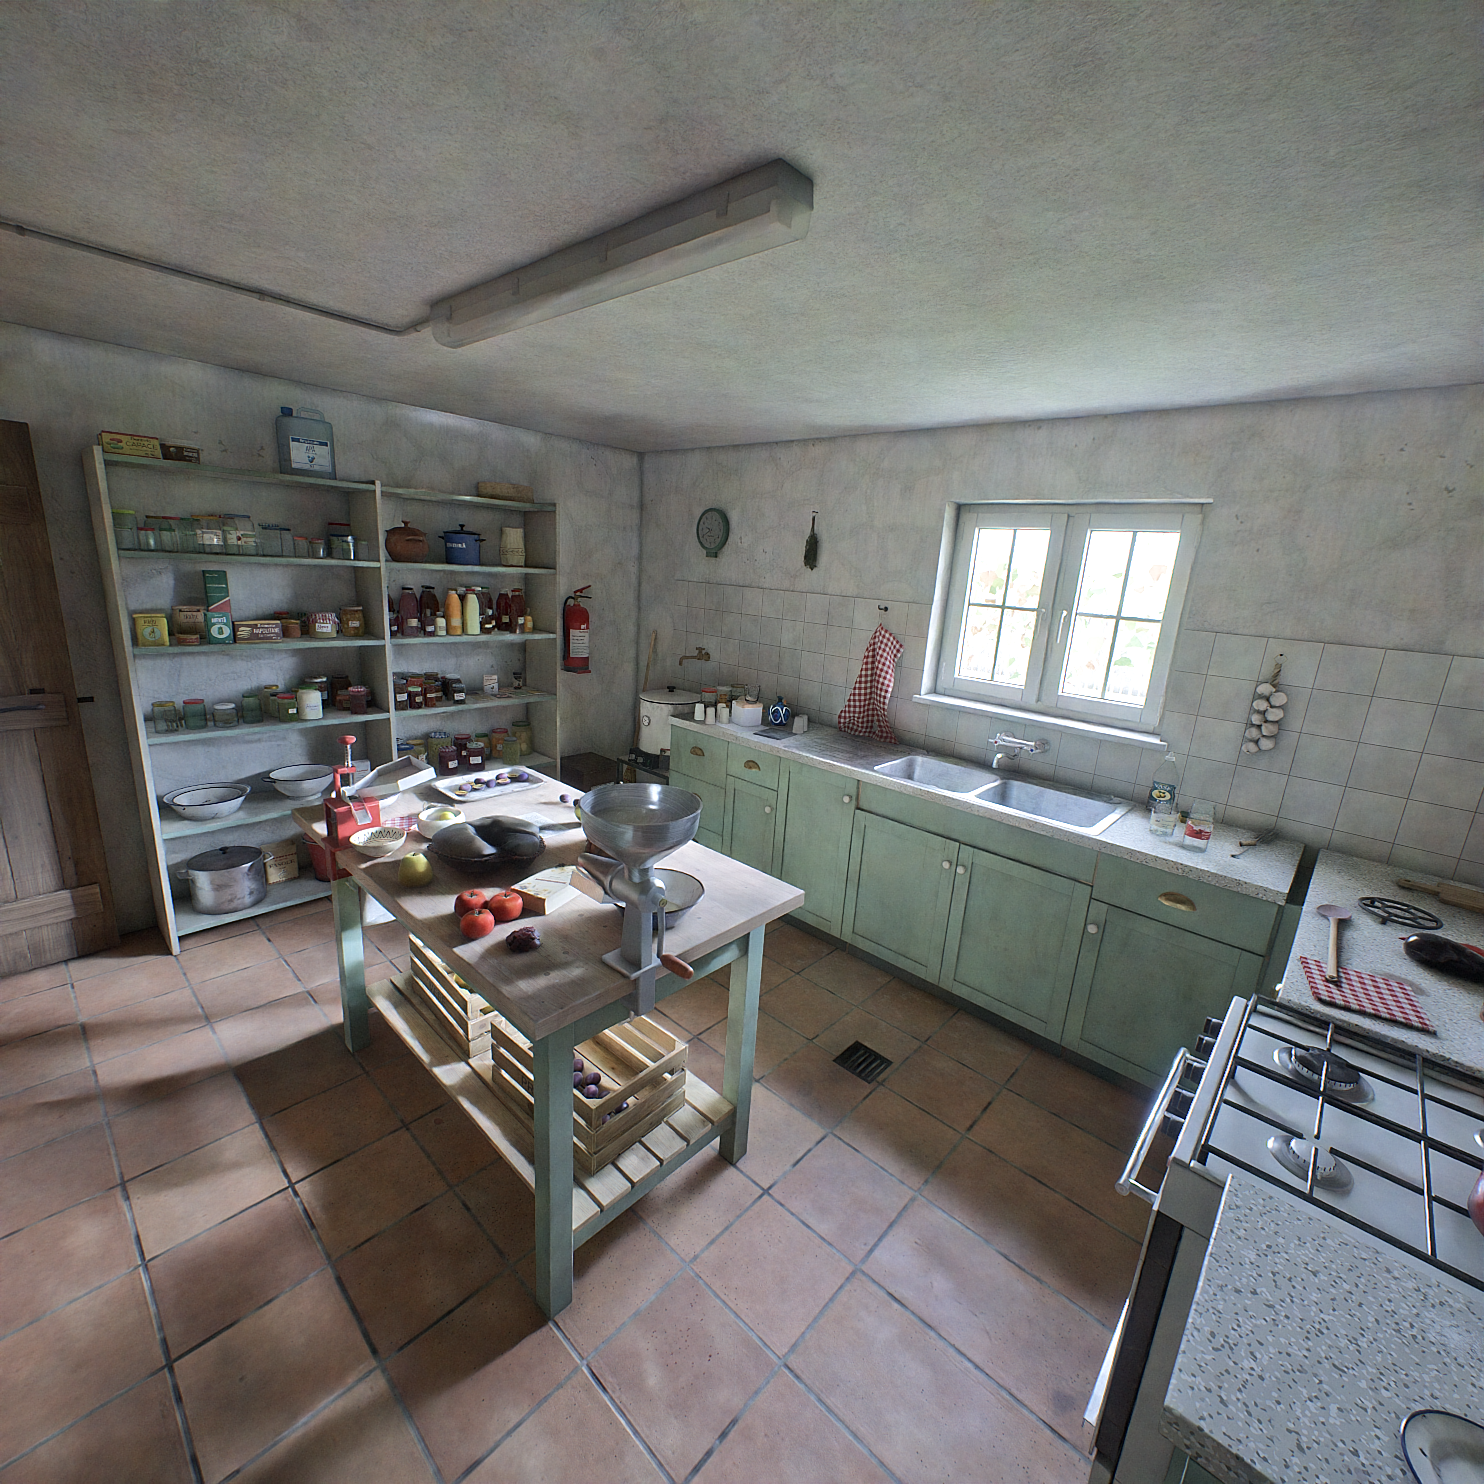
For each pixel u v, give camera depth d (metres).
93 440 2.540
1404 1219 0.981
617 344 2.120
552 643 3.814
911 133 1.010
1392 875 2.129
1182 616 2.616
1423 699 2.113
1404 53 0.804
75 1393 1.376
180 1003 2.517
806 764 3.068
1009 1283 1.713
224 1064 2.245
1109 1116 2.276
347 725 3.392
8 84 1.037
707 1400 1.434
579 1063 2.016
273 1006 2.535
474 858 1.741
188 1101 2.092
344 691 3.201
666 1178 1.940
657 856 1.307
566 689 4.283
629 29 0.847
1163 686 2.672
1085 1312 1.657
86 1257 1.630
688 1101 1.964
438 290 1.766
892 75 0.895
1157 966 2.224
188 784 2.975
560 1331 1.542
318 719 3.019
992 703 3.160
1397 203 1.104
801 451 3.522
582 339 2.093
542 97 0.985
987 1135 2.164
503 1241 1.734
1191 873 2.105
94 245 1.625
